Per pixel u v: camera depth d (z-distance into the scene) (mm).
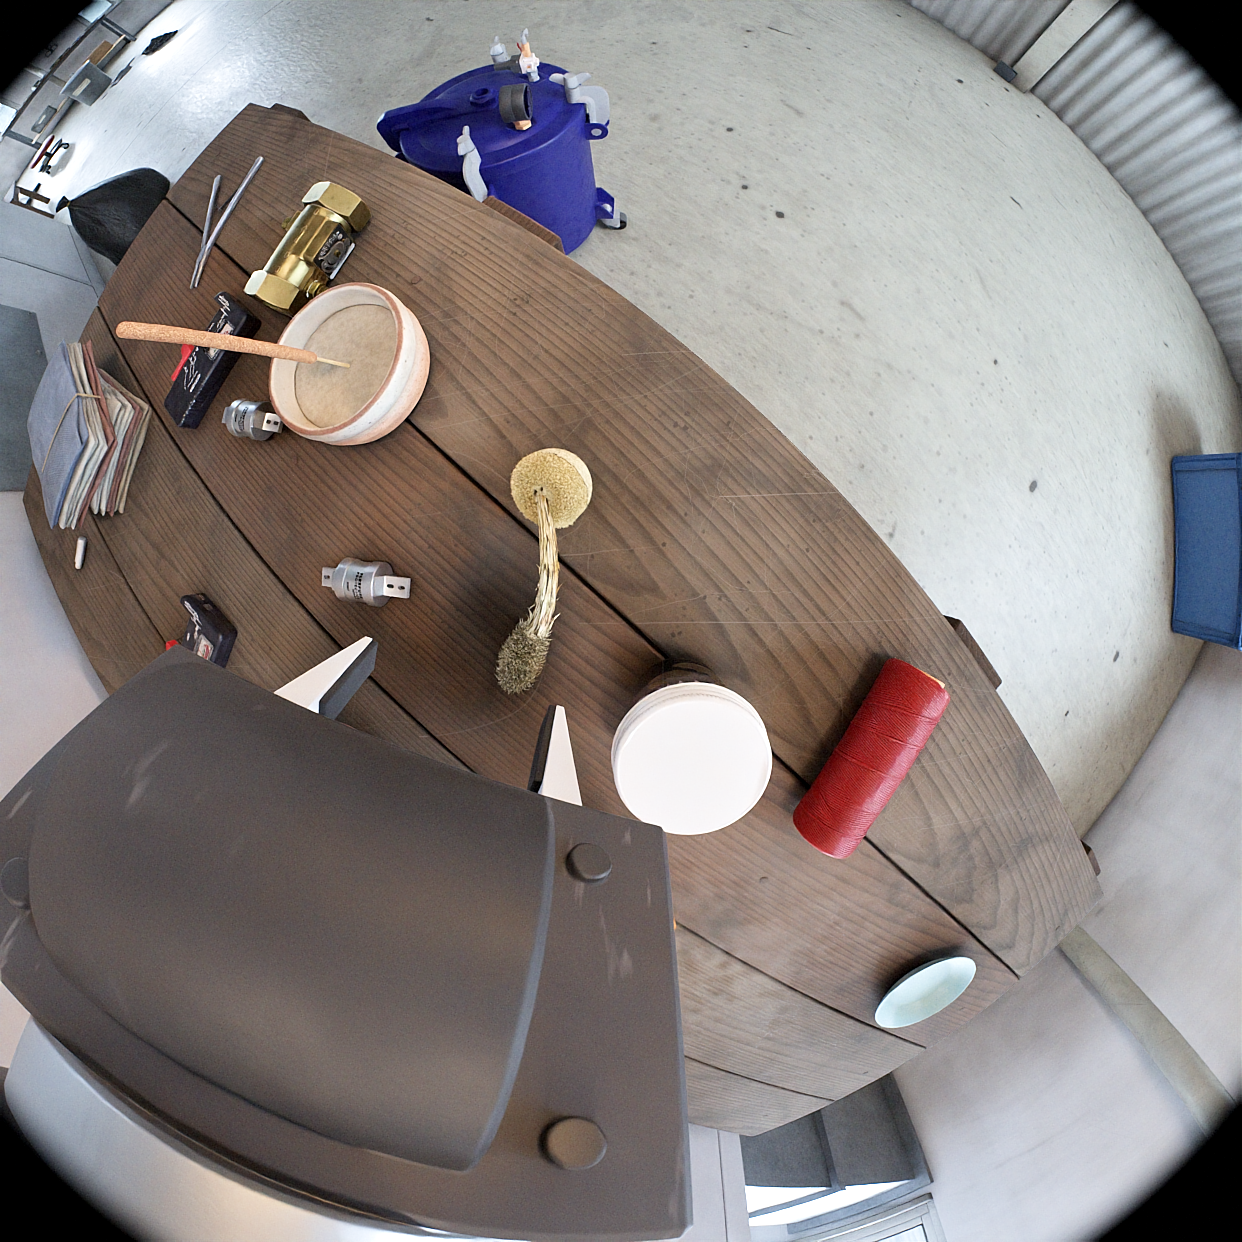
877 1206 438
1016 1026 708
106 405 244
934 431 869
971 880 316
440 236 260
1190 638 879
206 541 301
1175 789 747
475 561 293
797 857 315
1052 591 902
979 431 860
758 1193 414
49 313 523
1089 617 903
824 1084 374
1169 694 914
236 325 253
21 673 263
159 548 305
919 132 716
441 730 312
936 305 819
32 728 249
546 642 282
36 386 431
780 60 701
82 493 245
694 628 293
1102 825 955
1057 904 320
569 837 62
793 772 315
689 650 295
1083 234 707
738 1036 354
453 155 480
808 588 286
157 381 282
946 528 900
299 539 297
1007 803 303
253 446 288
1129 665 912
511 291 266
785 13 641
